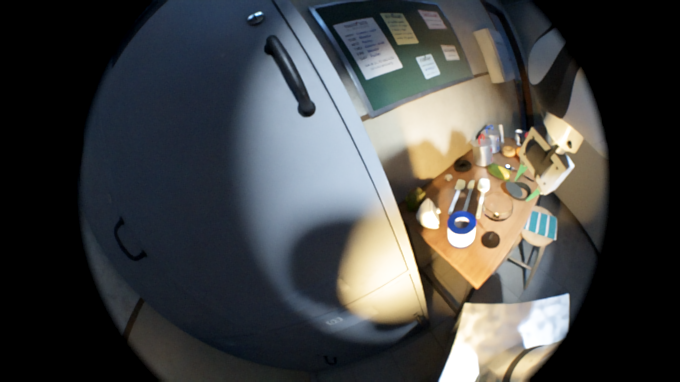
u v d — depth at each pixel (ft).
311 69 0.474
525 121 4.547
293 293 0.796
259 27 0.348
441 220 1.867
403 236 0.852
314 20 1.360
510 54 3.529
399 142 2.277
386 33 1.590
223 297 0.692
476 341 0.572
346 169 0.636
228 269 0.640
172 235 0.493
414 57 1.811
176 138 0.394
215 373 0.597
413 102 2.118
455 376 0.401
